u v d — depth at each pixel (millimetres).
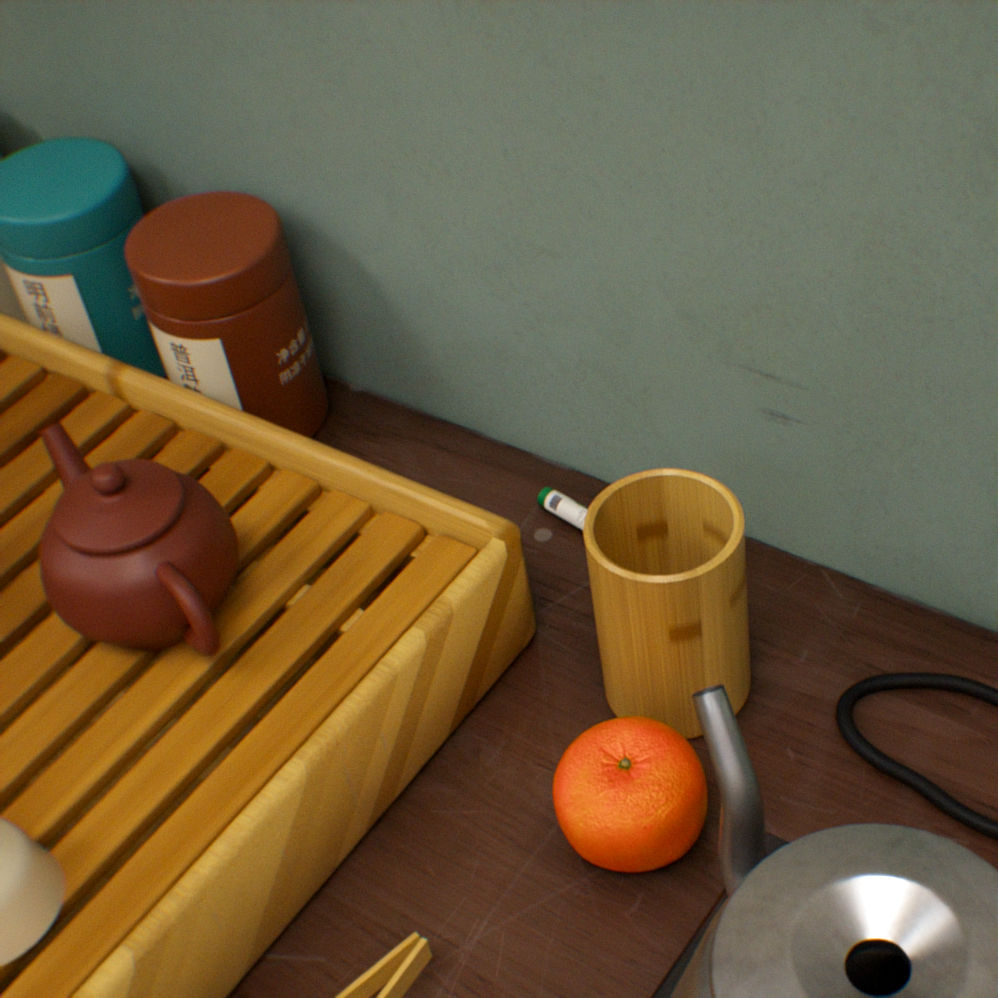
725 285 731
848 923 471
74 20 856
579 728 755
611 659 725
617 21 667
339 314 899
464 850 715
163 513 688
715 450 806
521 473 868
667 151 698
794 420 763
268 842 658
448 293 837
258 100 819
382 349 899
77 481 705
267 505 782
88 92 890
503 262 800
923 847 484
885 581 802
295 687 707
